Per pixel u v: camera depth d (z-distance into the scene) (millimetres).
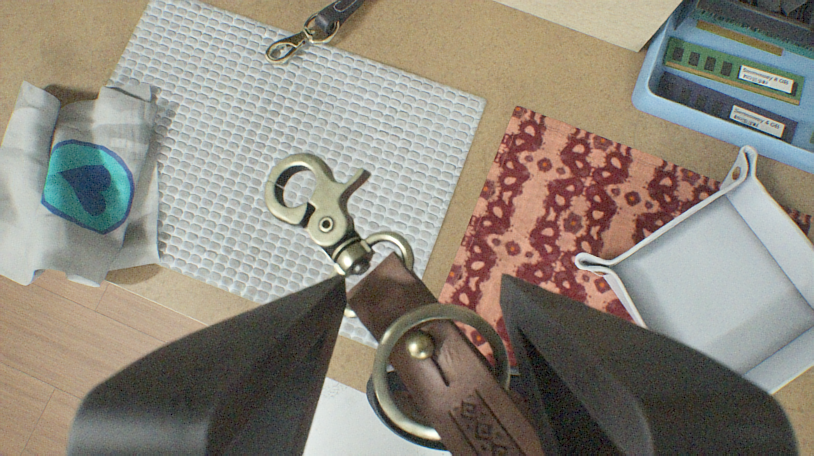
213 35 515
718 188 482
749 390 71
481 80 506
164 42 517
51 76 512
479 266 471
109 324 1218
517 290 126
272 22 520
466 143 491
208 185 487
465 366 129
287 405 112
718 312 457
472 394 126
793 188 482
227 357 85
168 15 523
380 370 134
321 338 126
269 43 516
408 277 144
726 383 73
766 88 494
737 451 66
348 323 462
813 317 455
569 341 93
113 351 1206
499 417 121
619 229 476
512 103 501
